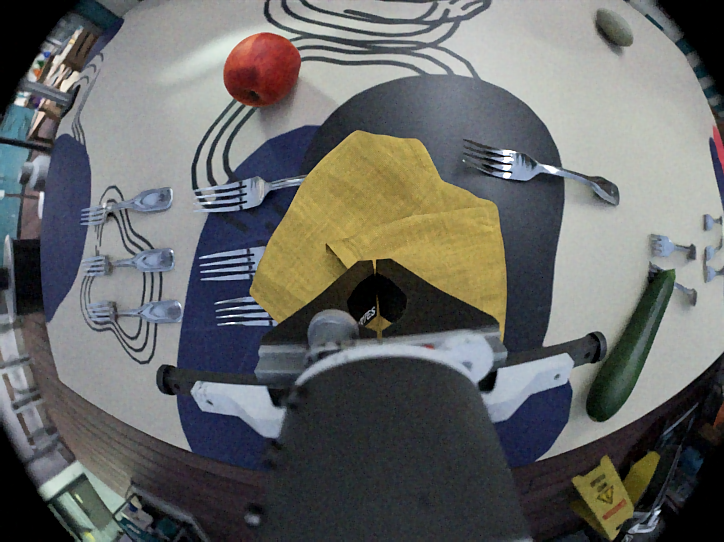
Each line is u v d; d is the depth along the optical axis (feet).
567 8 0.598
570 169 0.675
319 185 0.649
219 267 0.759
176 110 0.741
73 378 0.883
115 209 0.724
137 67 0.743
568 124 0.664
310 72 0.708
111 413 0.859
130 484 3.947
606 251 0.681
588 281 0.692
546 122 0.671
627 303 0.683
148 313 0.747
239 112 0.728
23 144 1.542
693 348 0.647
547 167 0.640
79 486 3.819
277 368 0.282
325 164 0.645
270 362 0.291
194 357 0.785
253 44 0.489
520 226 0.700
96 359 0.840
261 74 0.534
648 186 0.645
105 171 0.778
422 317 0.338
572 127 0.663
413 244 0.658
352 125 0.712
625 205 0.663
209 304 0.768
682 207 0.625
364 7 0.678
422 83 0.691
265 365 0.287
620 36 0.483
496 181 0.697
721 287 0.595
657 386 0.681
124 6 0.746
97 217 0.781
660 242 0.646
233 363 0.775
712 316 0.617
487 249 0.670
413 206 0.680
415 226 0.655
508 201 0.698
